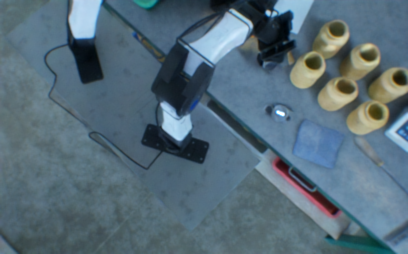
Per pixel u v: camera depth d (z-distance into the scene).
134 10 1.260
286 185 1.747
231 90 1.198
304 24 1.246
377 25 1.243
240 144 1.149
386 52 1.222
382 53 1.222
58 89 1.190
